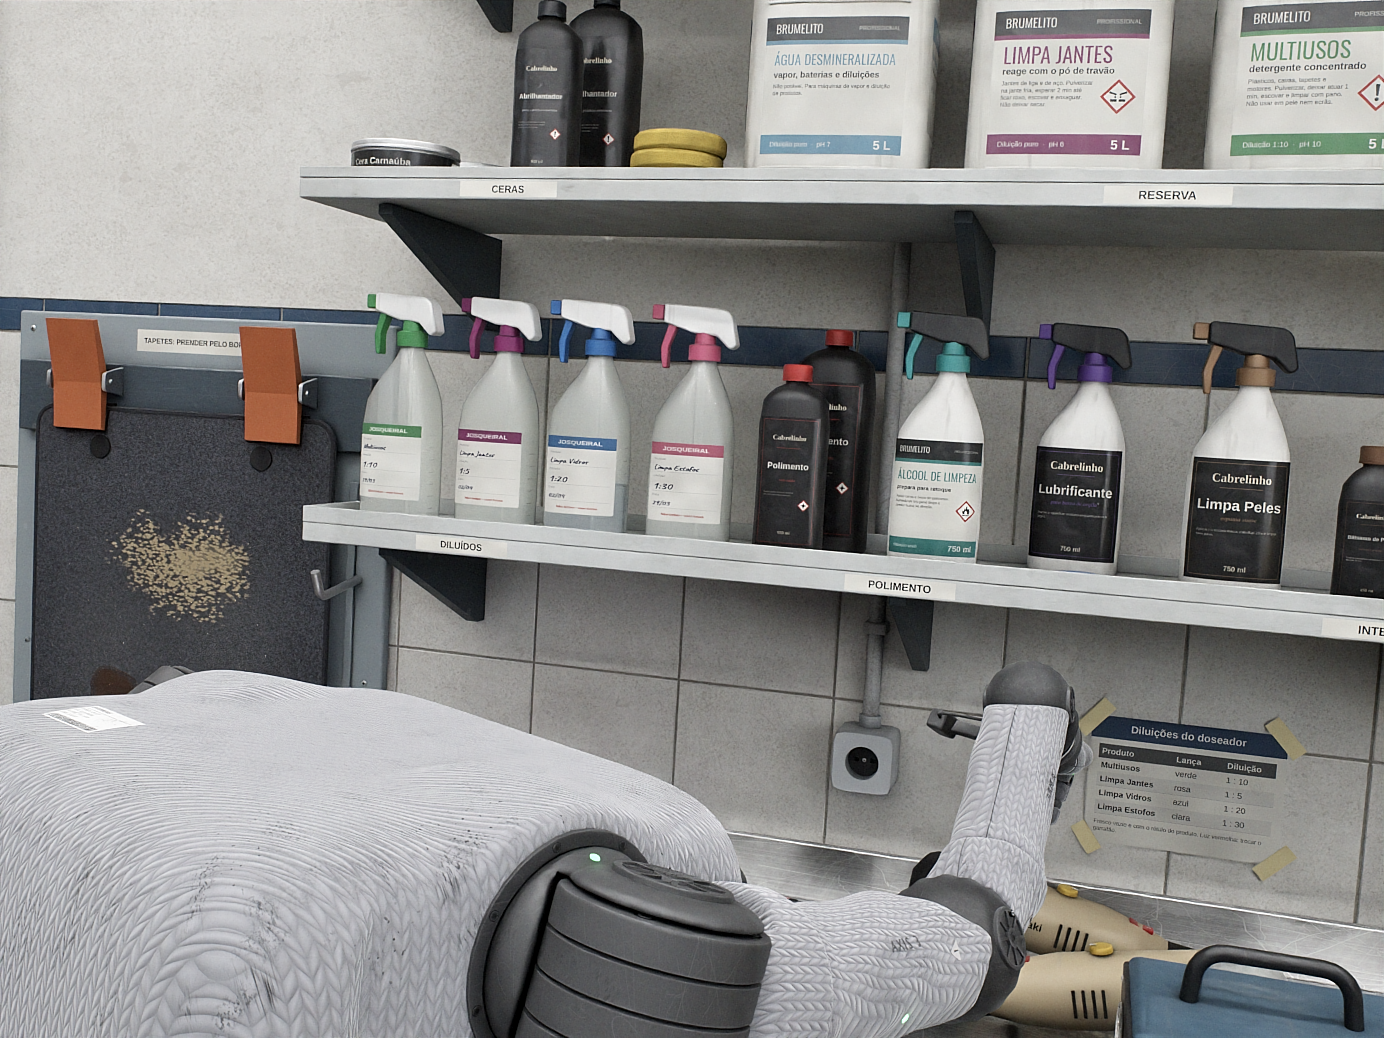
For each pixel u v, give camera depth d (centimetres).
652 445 146.2
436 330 153.3
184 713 79.9
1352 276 144.8
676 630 169.4
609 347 147.4
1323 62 121.9
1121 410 152.5
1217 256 148.7
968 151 133.1
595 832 66.9
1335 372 145.8
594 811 67.4
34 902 63.7
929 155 140.3
